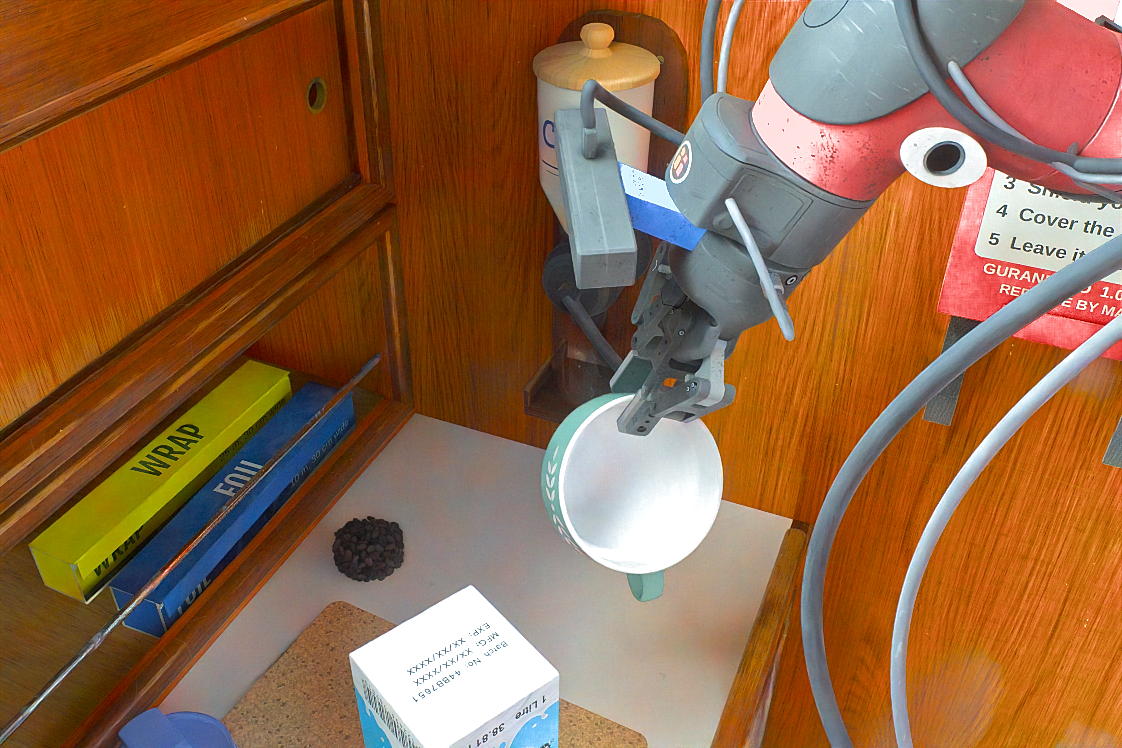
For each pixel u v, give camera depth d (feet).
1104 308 2.364
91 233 2.207
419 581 3.065
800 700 3.753
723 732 2.492
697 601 3.008
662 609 2.983
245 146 2.624
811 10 1.611
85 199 2.168
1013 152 1.546
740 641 2.886
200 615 2.744
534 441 3.581
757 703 2.929
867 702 3.619
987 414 2.820
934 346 2.775
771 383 3.054
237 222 2.668
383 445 3.557
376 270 3.263
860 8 1.514
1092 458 2.761
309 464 3.323
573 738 2.608
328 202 2.957
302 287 2.783
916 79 1.510
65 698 2.650
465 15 2.805
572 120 1.889
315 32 2.782
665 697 2.730
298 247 2.744
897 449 3.000
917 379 0.947
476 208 3.143
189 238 2.509
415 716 1.649
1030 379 2.712
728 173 1.687
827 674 1.189
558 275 2.734
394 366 3.451
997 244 2.388
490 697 1.681
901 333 2.794
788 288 1.885
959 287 2.483
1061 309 2.408
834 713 1.207
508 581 3.069
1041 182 1.700
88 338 2.272
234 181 2.617
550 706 1.757
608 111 2.431
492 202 3.107
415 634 1.788
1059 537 2.937
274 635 2.890
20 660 2.748
